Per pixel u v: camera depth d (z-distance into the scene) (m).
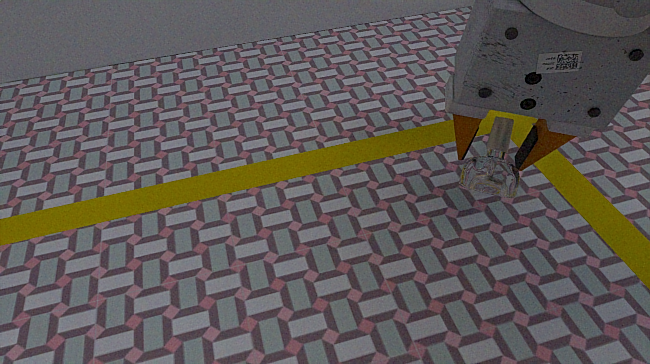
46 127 0.476
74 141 0.459
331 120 0.470
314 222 0.376
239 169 0.422
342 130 0.458
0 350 0.306
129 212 0.389
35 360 0.300
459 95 0.272
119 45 0.547
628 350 0.293
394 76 0.524
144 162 0.433
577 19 0.214
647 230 0.360
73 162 0.436
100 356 0.301
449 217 0.375
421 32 0.594
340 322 0.313
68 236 0.373
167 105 0.497
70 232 0.376
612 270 0.335
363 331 0.308
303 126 0.465
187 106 0.495
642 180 0.398
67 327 0.316
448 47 0.566
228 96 0.506
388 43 0.577
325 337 0.305
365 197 0.393
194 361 0.297
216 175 0.418
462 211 0.379
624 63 0.240
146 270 0.347
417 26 0.606
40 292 0.337
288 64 0.549
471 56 0.255
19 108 0.502
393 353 0.296
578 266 0.338
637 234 0.357
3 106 0.505
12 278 0.346
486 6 0.242
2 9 0.490
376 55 0.557
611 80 0.248
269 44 0.584
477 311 0.315
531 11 0.227
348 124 0.465
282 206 0.389
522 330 0.305
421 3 0.619
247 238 0.366
